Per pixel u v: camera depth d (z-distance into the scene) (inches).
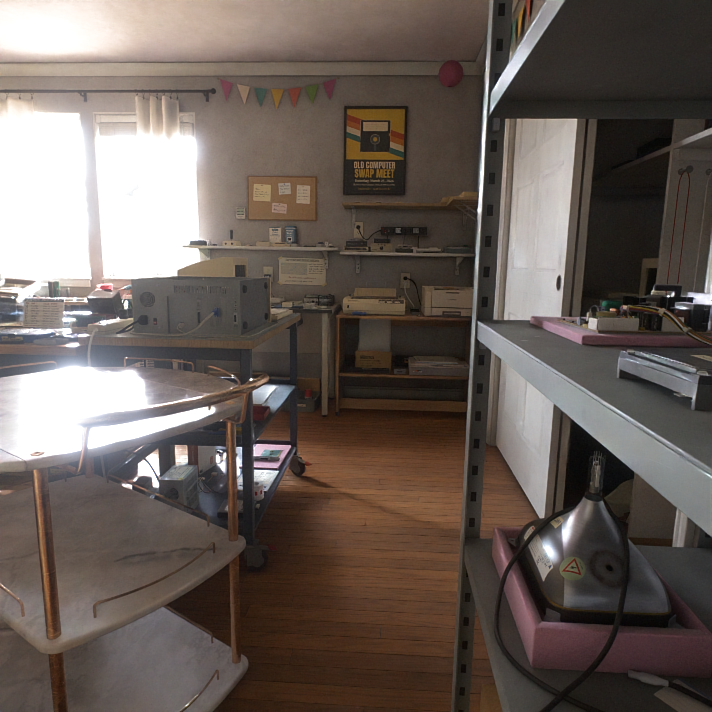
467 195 130.97
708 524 9.62
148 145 156.75
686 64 27.10
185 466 77.33
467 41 134.41
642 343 24.48
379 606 65.31
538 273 92.25
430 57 145.18
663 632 25.69
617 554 28.07
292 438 103.75
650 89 30.97
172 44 139.42
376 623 62.20
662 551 37.23
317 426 136.88
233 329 70.13
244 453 68.87
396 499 95.12
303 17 122.81
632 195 104.26
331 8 118.25
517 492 98.95
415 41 134.95
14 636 53.86
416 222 157.58
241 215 159.33
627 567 27.27
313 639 59.38
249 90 154.00
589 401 15.38
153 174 154.79
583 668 26.00
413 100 151.88
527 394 97.64
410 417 146.37
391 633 60.56
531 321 33.32
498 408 121.86
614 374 17.97
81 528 50.45
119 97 156.44
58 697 36.47
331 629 61.06
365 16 121.79
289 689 52.37
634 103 33.04
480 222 33.87
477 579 33.53
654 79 29.33
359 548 78.54
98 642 53.22
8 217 161.56
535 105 33.39
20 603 37.76
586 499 29.69
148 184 158.00
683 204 71.57
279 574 71.64
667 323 25.14
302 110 154.09
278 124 155.13
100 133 159.18
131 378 55.87
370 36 132.44
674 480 10.78
